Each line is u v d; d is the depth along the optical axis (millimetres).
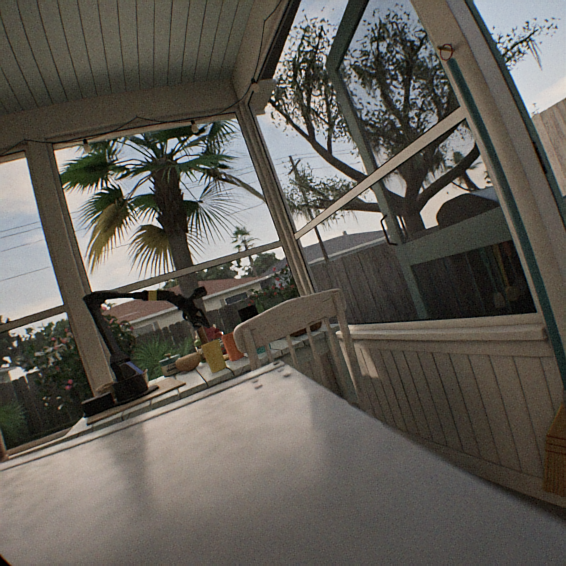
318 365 1024
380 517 118
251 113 2249
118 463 272
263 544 124
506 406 1071
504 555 81
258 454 208
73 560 141
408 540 102
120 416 1097
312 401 271
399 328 1509
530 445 1017
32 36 1350
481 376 1139
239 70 2108
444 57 888
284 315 982
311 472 167
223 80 2257
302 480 162
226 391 412
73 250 1818
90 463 294
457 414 1299
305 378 346
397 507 120
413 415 1573
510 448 1096
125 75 1875
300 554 112
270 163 2246
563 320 815
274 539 125
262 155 2268
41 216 1782
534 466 1018
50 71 1608
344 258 2443
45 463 337
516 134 816
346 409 231
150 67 1892
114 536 158
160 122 2101
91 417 1188
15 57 1418
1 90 1562
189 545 136
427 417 1480
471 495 111
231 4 1652
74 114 1889
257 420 272
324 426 217
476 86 837
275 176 2277
